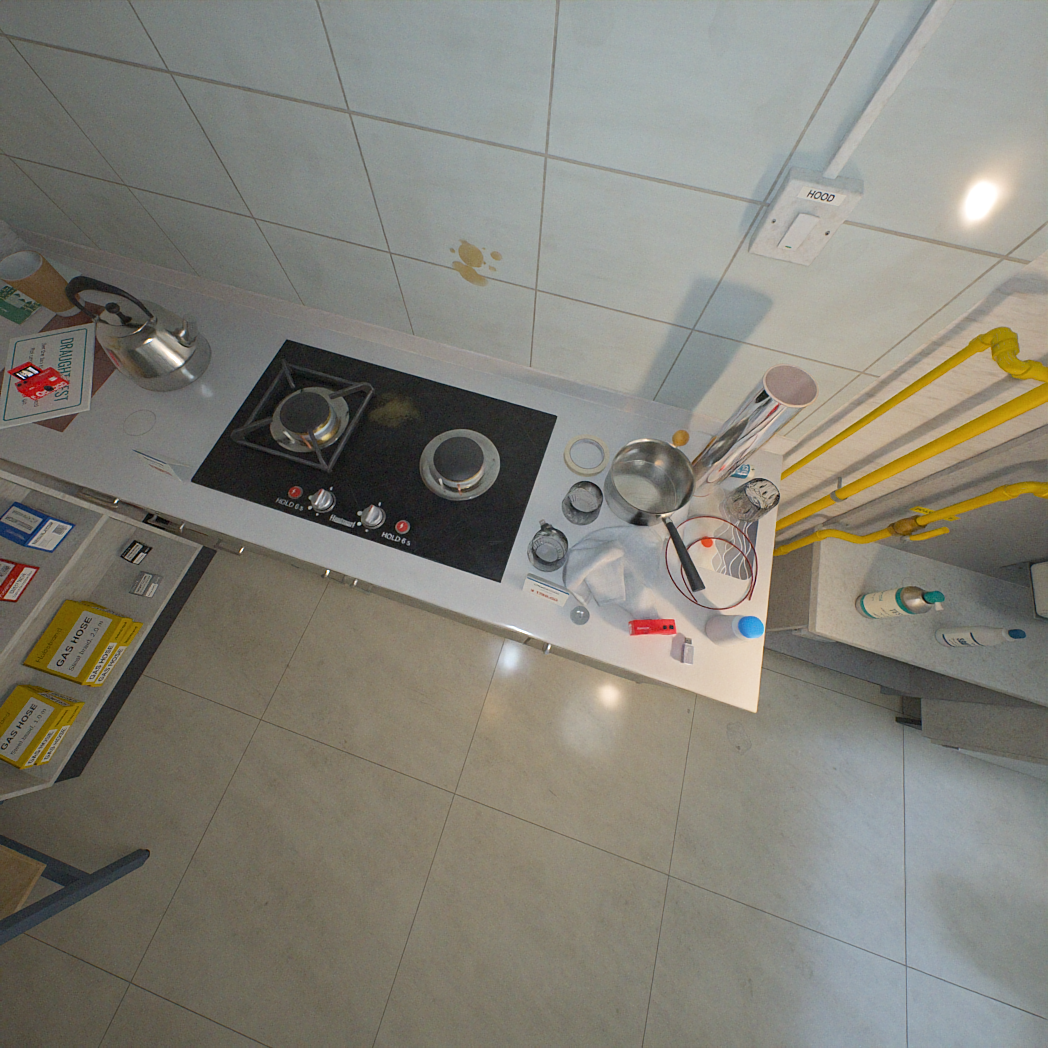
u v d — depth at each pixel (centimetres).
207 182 72.1
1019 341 55.2
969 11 33.4
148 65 57.3
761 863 132.8
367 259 76.6
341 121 56.0
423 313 85.0
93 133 70.3
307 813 135.4
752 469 83.9
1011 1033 119.6
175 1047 115.4
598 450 88.6
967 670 97.8
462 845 133.1
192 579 158.4
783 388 62.1
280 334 98.3
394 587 77.3
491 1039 117.1
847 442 81.6
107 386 92.2
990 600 103.9
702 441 89.9
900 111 39.4
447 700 148.2
